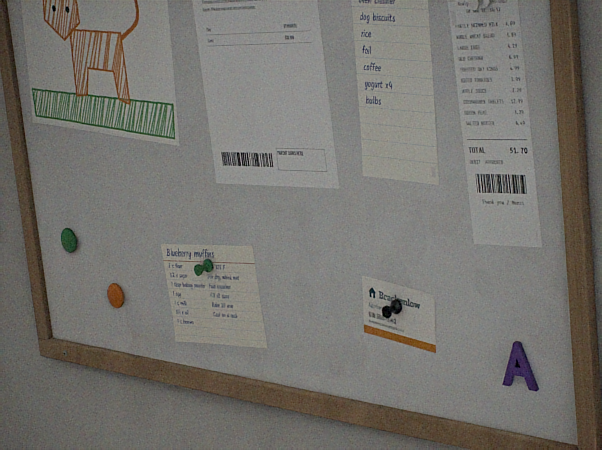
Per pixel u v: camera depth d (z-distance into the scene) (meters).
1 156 1.929
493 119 1.436
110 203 1.807
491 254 1.473
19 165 1.886
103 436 1.924
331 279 1.611
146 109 1.731
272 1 1.577
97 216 1.827
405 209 1.528
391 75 1.500
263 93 1.613
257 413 1.738
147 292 1.800
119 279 1.827
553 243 1.425
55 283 1.905
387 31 1.492
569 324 1.434
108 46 1.748
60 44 1.799
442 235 1.505
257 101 1.621
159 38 1.693
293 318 1.659
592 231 1.404
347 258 1.591
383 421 1.598
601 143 1.378
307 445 1.699
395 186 1.529
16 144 1.880
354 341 1.610
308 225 1.615
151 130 1.733
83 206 1.839
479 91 1.439
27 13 1.825
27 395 2.006
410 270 1.541
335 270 1.605
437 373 1.548
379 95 1.515
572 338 1.425
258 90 1.616
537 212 1.428
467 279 1.498
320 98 1.565
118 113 1.762
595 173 1.389
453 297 1.514
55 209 1.873
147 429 1.867
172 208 1.741
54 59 1.812
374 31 1.502
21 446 2.039
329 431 1.673
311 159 1.591
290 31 1.570
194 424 1.810
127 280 1.818
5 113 1.905
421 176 1.505
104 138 1.788
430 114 1.481
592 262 1.409
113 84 1.756
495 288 1.479
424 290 1.535
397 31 1.484
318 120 1.573
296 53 1.572
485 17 1.417
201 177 1.701
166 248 1.761
